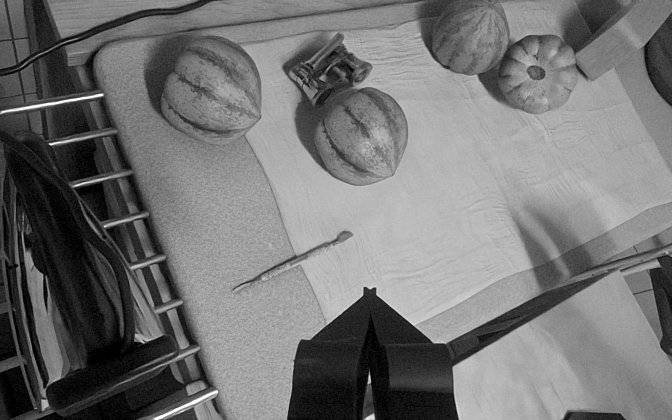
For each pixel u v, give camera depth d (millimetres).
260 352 502
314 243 557
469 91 714
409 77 683
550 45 646
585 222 709
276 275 532
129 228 578
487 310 609
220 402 483
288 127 593
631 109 826
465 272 614
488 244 639
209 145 553
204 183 537
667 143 833
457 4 660
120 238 1135
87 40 568
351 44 666
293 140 590
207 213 528
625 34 730
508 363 760
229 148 560
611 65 761
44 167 353
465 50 657
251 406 483
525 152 713
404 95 670
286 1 683
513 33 786
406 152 641
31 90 934
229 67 485
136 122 533
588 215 716
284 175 571
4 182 456
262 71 605
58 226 355
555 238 681
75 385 333
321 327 531
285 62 621
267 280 527
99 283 354
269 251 538
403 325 203
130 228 572
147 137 532
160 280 540
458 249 621
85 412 1204
